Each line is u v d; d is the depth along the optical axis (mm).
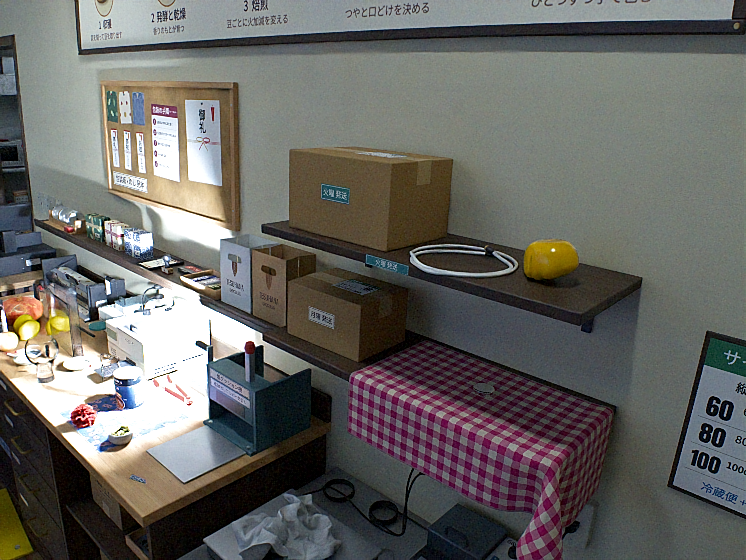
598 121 1098
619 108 1067
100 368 2006
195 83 1926
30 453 2048
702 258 1022
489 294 989
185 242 2206
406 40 1354
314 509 1522
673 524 1149
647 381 1132
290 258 1716
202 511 1519
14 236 2911
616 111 1072
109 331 2132
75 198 2846
